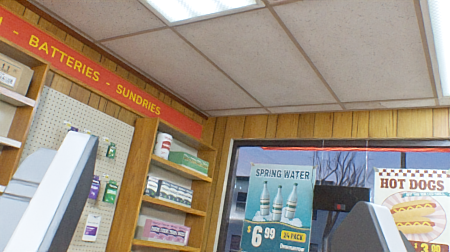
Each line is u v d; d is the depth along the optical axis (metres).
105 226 2.520
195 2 1.874
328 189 2.767
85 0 2.031
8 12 2.020
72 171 0.082
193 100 3.222
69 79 2.329
